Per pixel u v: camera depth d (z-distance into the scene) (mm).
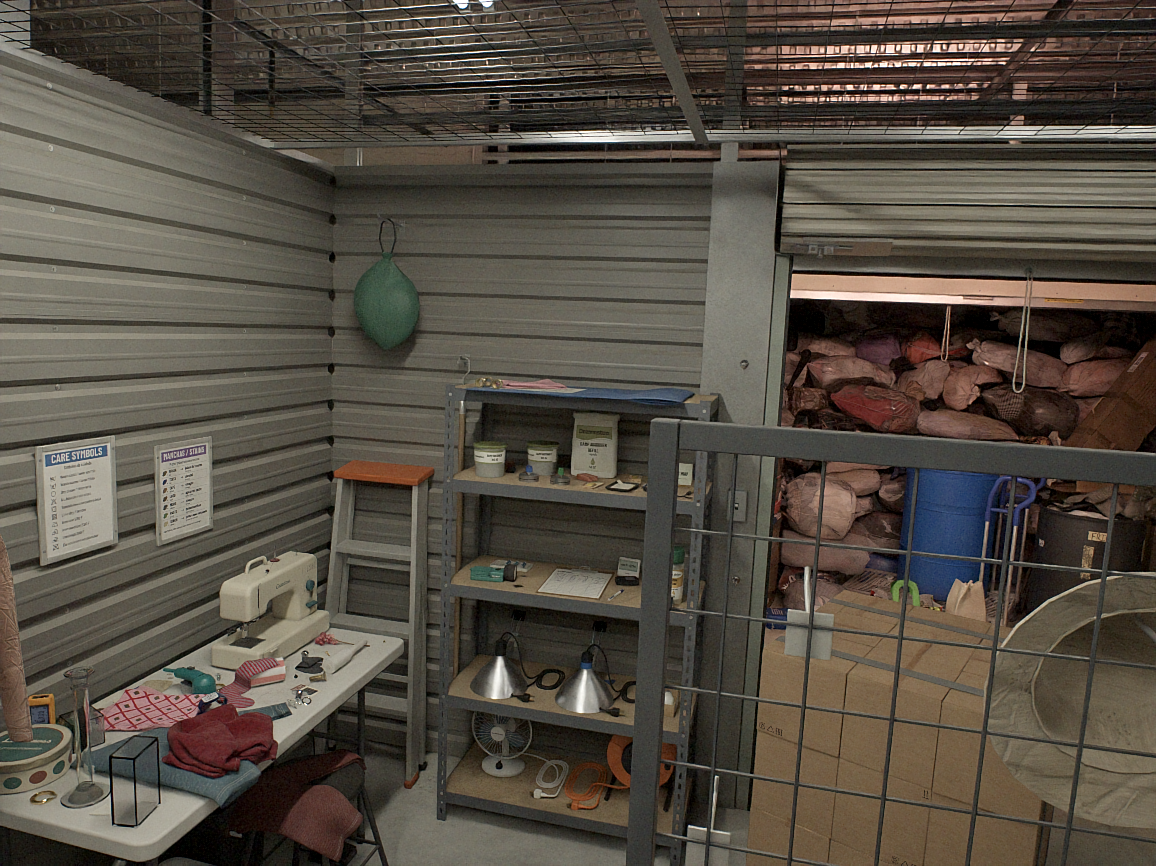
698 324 2915
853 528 5833
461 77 4971
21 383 1947
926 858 2162
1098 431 5077
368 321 3031
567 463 3115
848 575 5842
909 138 2283
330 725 3343
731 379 2907
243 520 2811
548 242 3017
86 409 2128
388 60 3202
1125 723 784
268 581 2485
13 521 1945
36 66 1902
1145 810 734
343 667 2508
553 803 2874
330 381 3302
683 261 2915
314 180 3100
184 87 5275
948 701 2109
